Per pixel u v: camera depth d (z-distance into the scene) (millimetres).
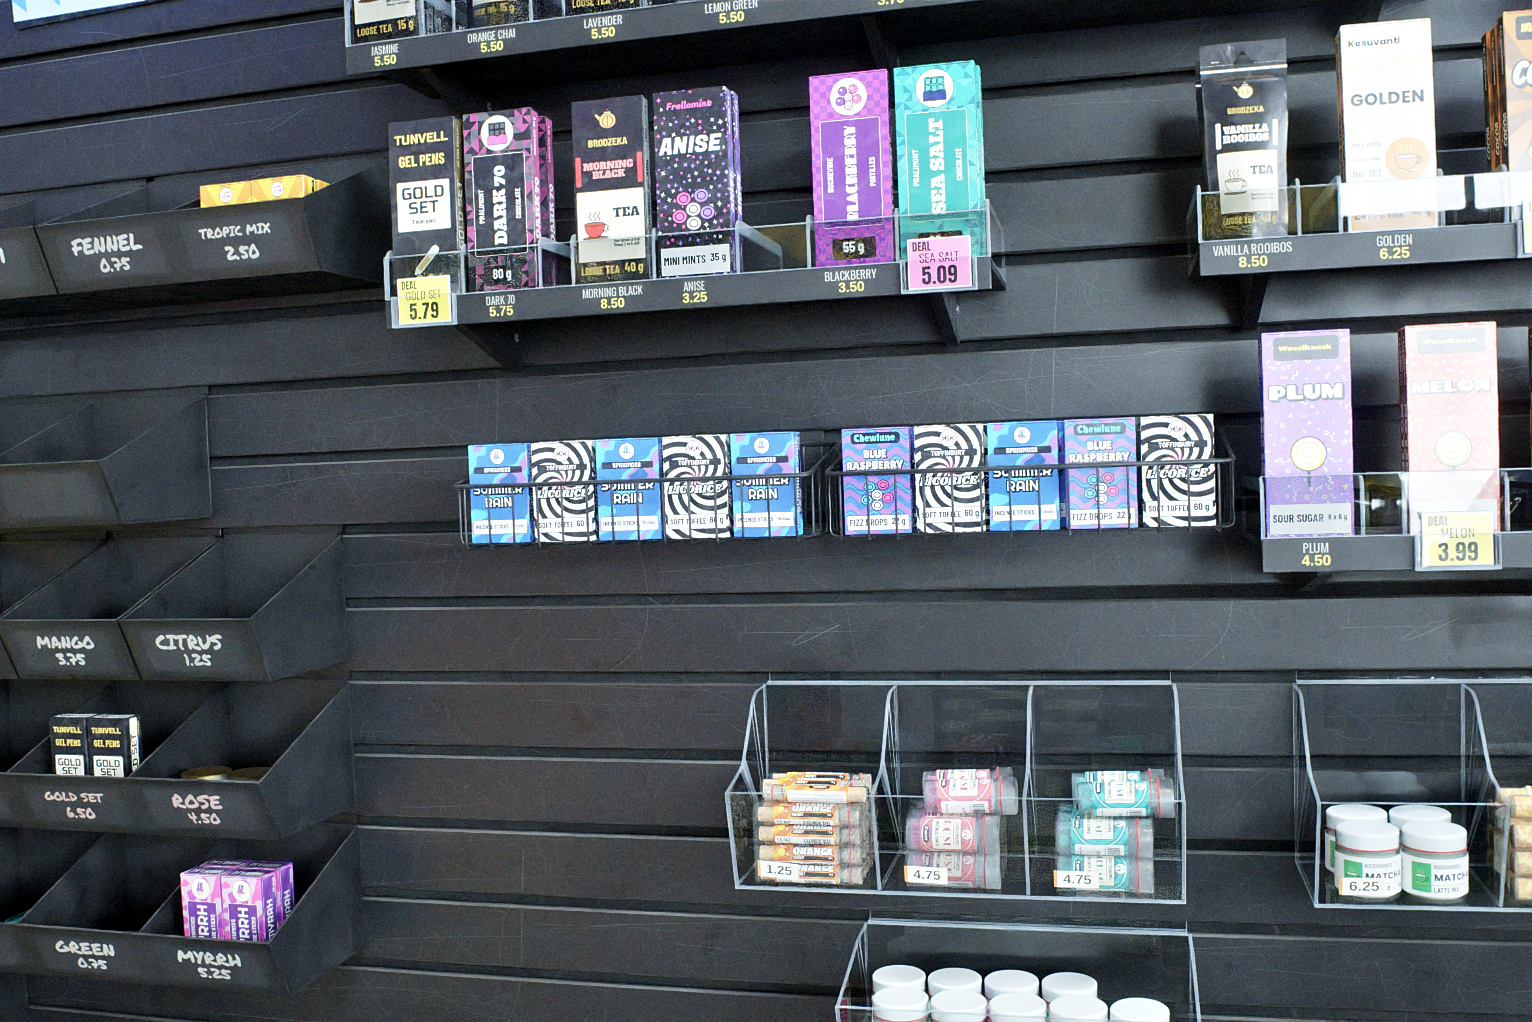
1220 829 1237
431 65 1211
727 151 1152
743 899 1348
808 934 1334
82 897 1449
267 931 1333
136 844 1513
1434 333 1026
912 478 1170
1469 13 1158
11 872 1540
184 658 1315
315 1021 1471
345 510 1435
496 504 1244
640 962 1377
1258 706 1225
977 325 1271
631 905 1394
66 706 1528
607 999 1387
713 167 1155
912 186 1116
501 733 1403
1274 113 1053
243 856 1480
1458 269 1170
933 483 1149
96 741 1365
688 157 1160
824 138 1132
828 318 1304
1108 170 1252
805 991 1353
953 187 1108
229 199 1304
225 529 1490
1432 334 1026
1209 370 1223
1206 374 1224
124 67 1480
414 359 1409
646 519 1212
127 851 1516
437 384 1404
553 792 1392
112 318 1496
